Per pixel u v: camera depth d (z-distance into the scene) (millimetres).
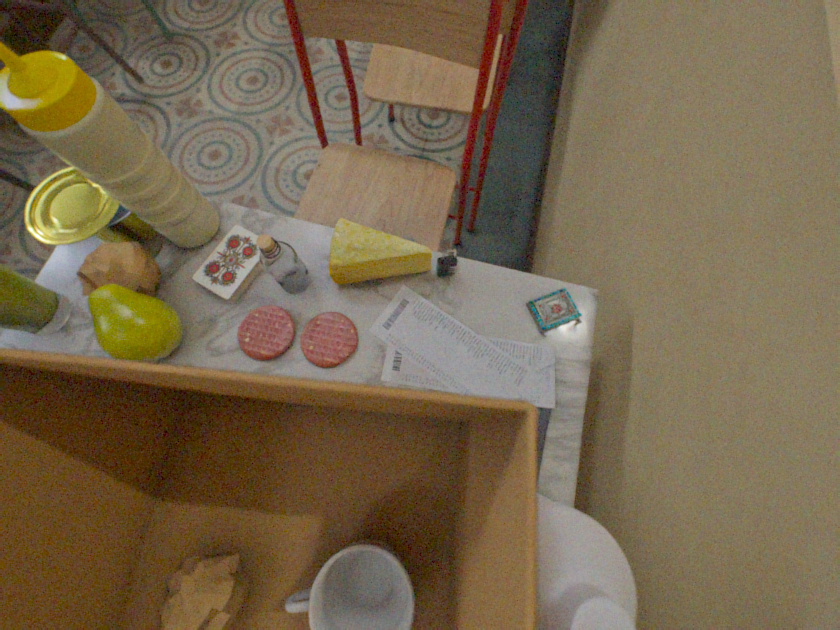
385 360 421
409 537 364
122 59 1435
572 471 385
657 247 460
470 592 241
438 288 448
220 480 380
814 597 209
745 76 370
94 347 428
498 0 542
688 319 370
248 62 1558
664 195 472
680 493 327
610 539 217
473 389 410
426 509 371
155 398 359
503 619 159
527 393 407
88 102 288
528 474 145
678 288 398
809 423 233
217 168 1395
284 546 362
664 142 504
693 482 315
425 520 368
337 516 370
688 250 396
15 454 238
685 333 370
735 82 383
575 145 987
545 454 390
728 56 406
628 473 411
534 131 1440
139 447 344
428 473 381
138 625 343
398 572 338
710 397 318
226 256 444
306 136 1438
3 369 226
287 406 402
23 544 248
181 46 1587
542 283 449
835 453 215
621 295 525
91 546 302
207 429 396
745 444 274
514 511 158
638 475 392
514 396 407
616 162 663
